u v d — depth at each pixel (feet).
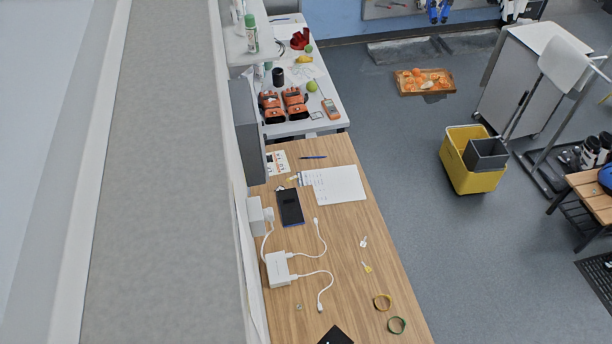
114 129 1.215
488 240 8.662
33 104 0.973
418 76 12.550
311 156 6.194
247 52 5.732
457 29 14.486
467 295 7.829
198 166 1.114
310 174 5.966
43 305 0.740
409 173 9.942
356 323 4.514
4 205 0.791
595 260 8.292
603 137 9.295
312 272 3.705
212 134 1.200
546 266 8.237
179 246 0.945
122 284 0.880
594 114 11.477
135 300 0.856
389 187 9.645
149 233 0.969
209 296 0.863
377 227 5.371
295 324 3.384
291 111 6.874
